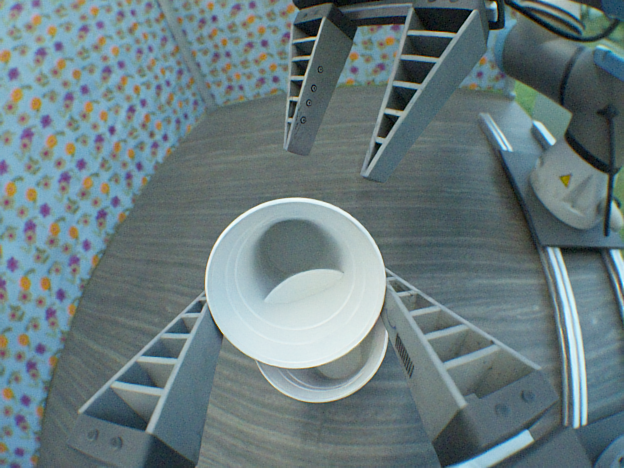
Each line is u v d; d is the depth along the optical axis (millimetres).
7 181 178
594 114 123
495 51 210
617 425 64
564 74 136
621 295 142
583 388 109
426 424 61
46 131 231
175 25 430
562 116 1227
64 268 299
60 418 185
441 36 68
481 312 205
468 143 354
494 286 216
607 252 176
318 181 361
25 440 124
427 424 60
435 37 71
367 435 165
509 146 306
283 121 504
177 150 552
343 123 450
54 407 196
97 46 276
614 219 140
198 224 361
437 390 56
